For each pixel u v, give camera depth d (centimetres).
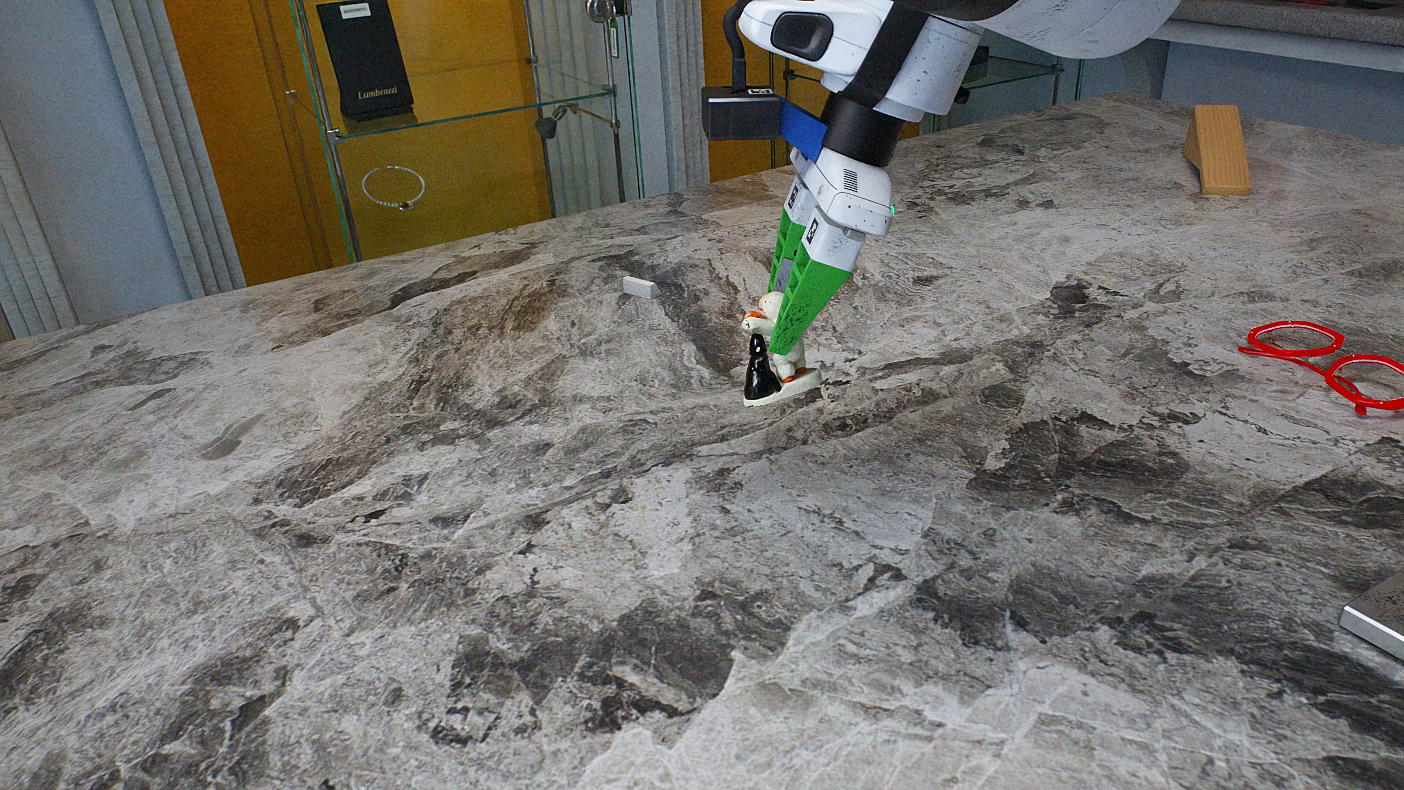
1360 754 48.1
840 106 57.0
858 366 86.3
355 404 84.9
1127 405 78.2
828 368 86.3
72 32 140.4
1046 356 86.2
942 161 139.6
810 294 59.0
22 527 71.1
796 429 77.5
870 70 53.2
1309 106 188.1
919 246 110.9
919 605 59.0
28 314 149.6
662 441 77.0
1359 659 53.5
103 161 148.4
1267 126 146.9
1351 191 119.7
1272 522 64.3
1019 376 83.2
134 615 61.9
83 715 54.6
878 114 56.4
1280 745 48.8
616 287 104.9
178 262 159.0
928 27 52.6
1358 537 62.5
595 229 121.6
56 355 96.9
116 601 63.2
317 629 59.9
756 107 56.0
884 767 48.8
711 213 124.7
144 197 153.0
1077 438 74.3
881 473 71.5
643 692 54.0
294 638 59.3
